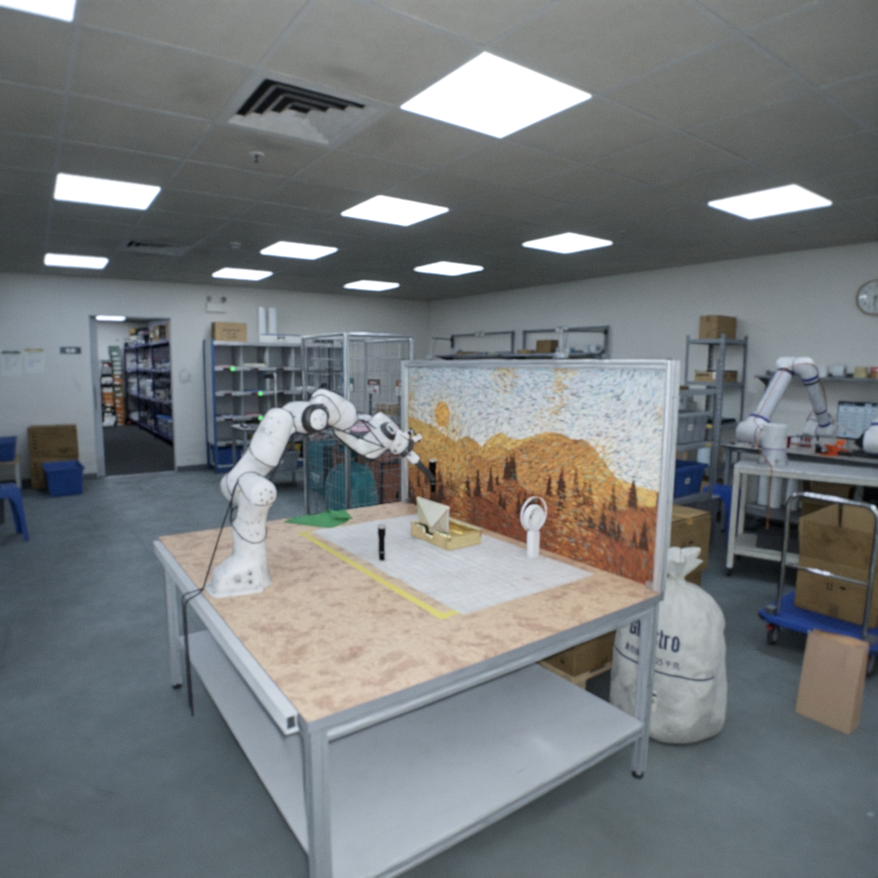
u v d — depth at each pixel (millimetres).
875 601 2823
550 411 2378
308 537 2606
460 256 5948
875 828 1780
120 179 3408
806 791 1970
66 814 1836
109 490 6810
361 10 1768
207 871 1645
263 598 1913
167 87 2261
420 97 2372
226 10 1754
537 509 2474
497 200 3902
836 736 2276
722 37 1866
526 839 1793
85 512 5773
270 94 2445
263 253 5806
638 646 2311
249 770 2099
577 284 7450
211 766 2113
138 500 6330
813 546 3045
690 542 2888
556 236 4944
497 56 2035
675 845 1755
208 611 1809
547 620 1767
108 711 2433
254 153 3005
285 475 7889
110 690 2597
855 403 4785
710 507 4514
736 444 5190
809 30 1788
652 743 2272
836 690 2329
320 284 8050
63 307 7070
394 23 1841
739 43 1894
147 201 3880
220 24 1830
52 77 2134
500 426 2630
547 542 2438
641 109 2451
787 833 1783
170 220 4432
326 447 6458
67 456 6989
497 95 2346
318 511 5963
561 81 2212
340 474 4717
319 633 1667
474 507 2819
